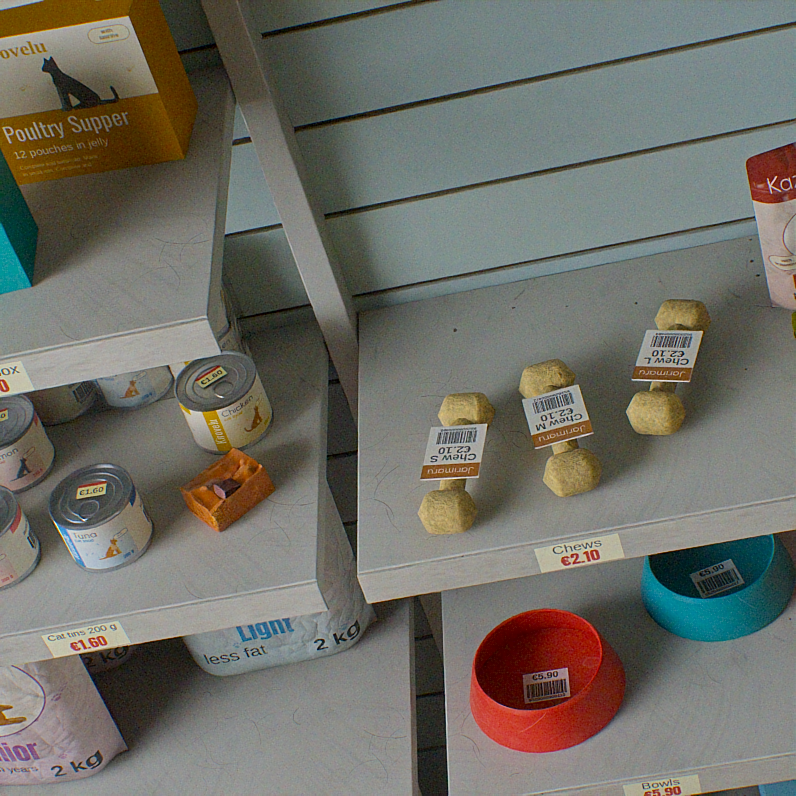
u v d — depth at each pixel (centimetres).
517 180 183.0
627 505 166.8
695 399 173.8
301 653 205.7
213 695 208.3
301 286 191.0
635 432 172.6
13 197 157.1
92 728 199.5
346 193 183.6
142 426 188.6
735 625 196.5
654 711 193.5
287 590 169.3
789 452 166.7
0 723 196.0
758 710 190.8
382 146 180.1
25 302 155.6
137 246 157.4
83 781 204.2
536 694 197.6
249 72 170.0
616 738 192.3
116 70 158.9
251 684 208.1
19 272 155.7
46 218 163.2
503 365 182.8
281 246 187.7
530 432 175.7
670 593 197.3
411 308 191.6
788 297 176.6
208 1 165.3
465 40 172.7
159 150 164.1
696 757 188.6
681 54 174.1
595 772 190.1
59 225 162.0
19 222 157.2
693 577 203.5
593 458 167.2
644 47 173.5
